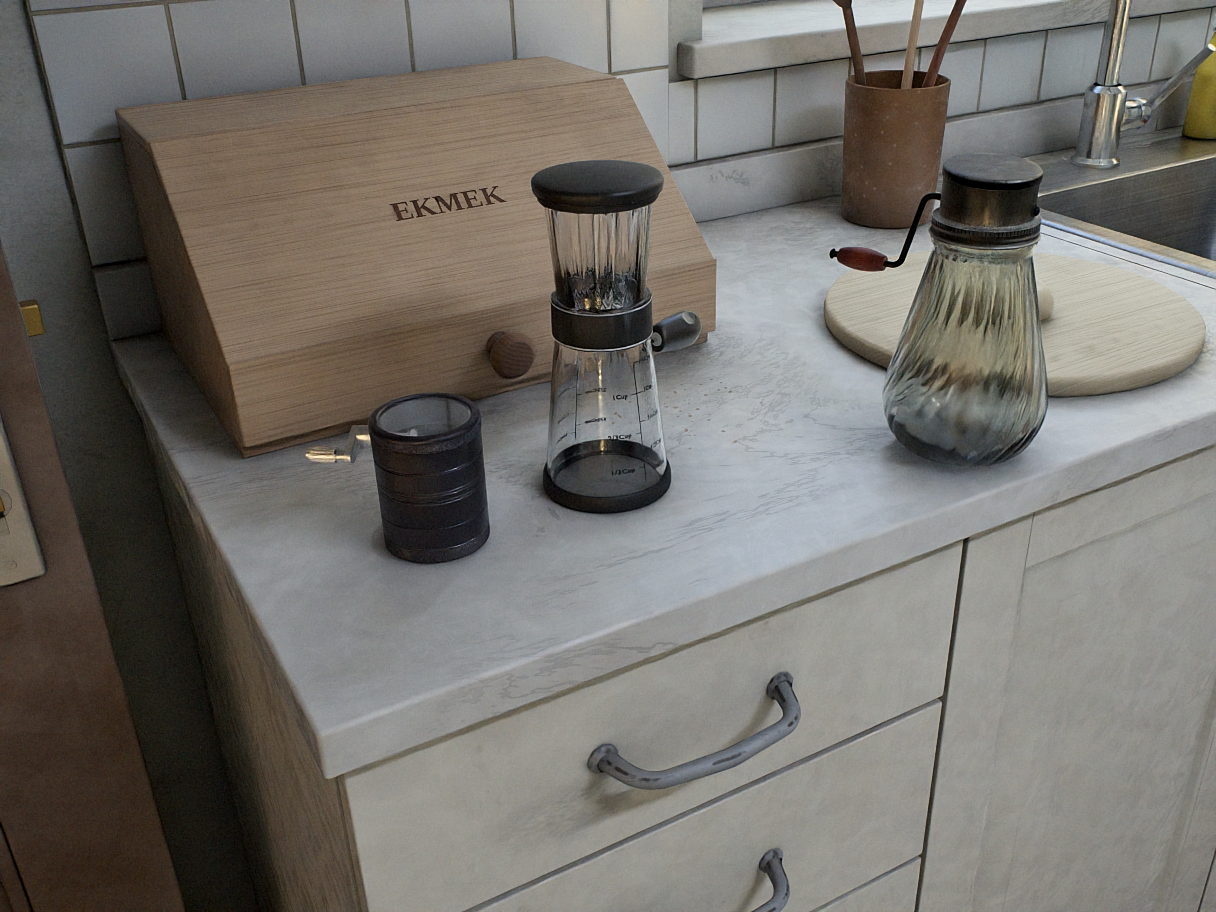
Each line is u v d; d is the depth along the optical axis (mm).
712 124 1235
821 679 770
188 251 796
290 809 832
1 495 734
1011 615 850
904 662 808
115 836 882
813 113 1294
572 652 621
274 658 618
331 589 668
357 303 818
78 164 953
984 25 1335
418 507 670
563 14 1106
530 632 627
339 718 570
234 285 795
